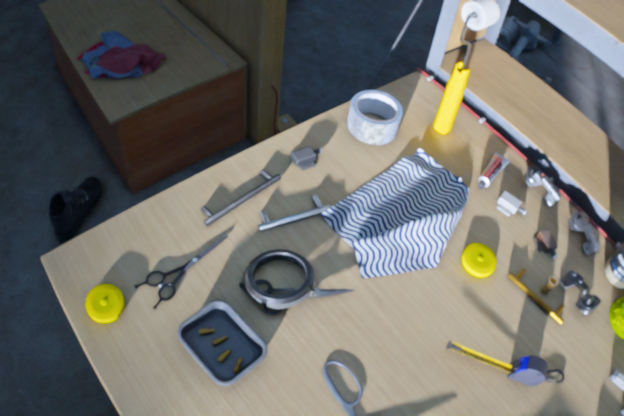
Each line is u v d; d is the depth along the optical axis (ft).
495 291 2.627
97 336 2.275
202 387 2.189
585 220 2.878
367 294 2.563
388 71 8.466
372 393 2.241
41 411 4.554
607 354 2.411
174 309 2.414
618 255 2.619
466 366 2.350
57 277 2.441
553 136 3.375
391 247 2.705
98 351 2.229
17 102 7.357
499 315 2.537
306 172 3.024
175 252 2.612
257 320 2.424
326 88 8.020
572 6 2.541
